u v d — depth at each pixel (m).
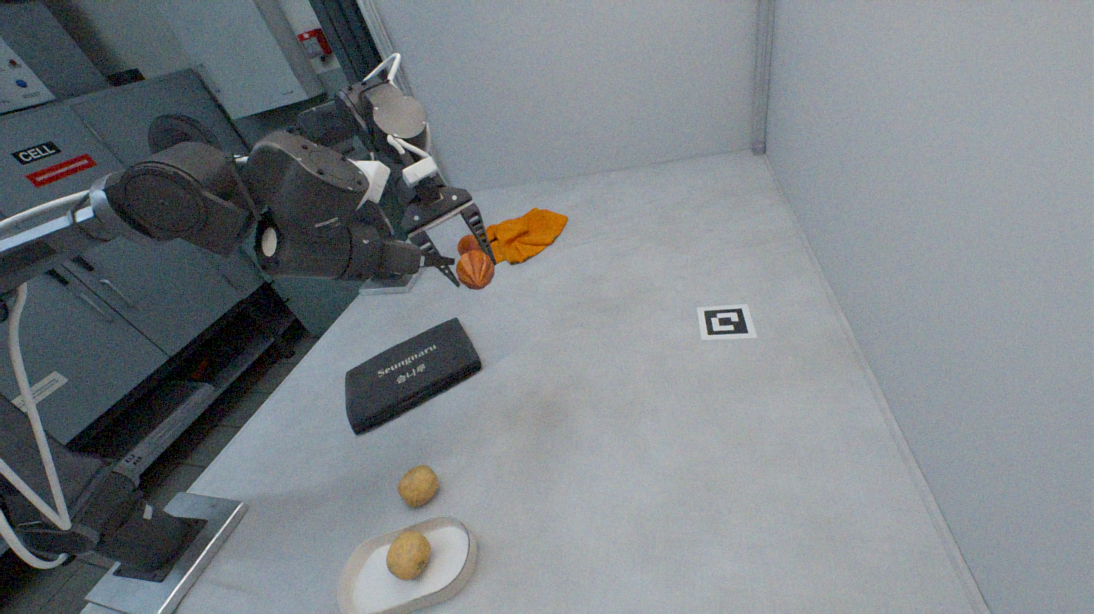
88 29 1.866
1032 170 0.276
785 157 0.893
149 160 0.275
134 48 1.875
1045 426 0.276
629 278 0.814
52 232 0.290
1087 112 0.237
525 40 1.089
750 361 0.590
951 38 0.347
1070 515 0.262
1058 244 0.260
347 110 0.501
